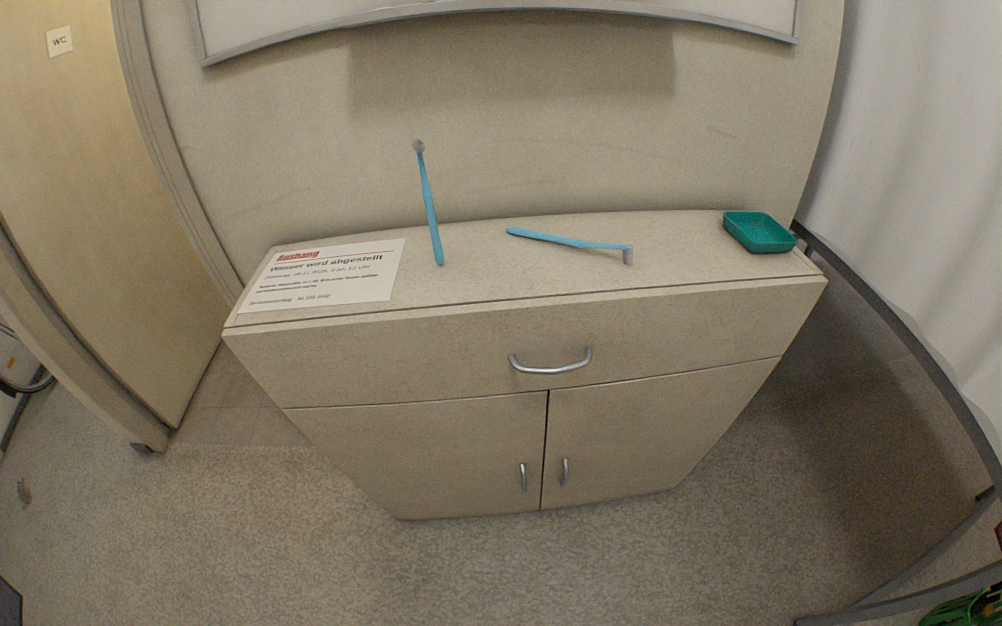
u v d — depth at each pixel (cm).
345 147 48.5
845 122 48.7
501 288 45.6
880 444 103.4
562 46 41.6
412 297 44.9
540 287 45.5
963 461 85.9
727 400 66.2
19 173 45.3
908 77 32.1
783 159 55.3
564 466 74.0
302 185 51.5
